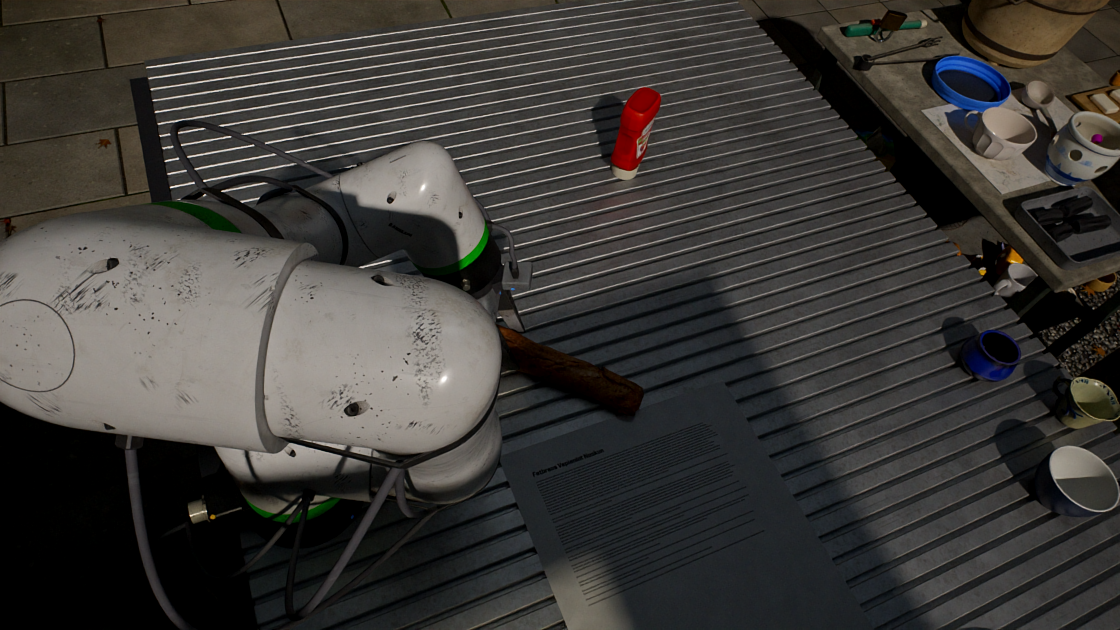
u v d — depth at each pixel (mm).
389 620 891
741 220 1354
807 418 1128
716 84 1573
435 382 386
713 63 1613
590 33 1620
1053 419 1182
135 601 1547
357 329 387
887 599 994
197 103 1348
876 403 1157
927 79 1795
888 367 1205
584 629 912
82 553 1587
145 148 1274
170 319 370
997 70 1856
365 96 1414
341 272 413
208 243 398
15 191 2109
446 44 1535
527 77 1519
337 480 765
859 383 1175
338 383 385
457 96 1446
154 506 1661
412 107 1421
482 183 1333
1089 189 1581
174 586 1572
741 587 966
